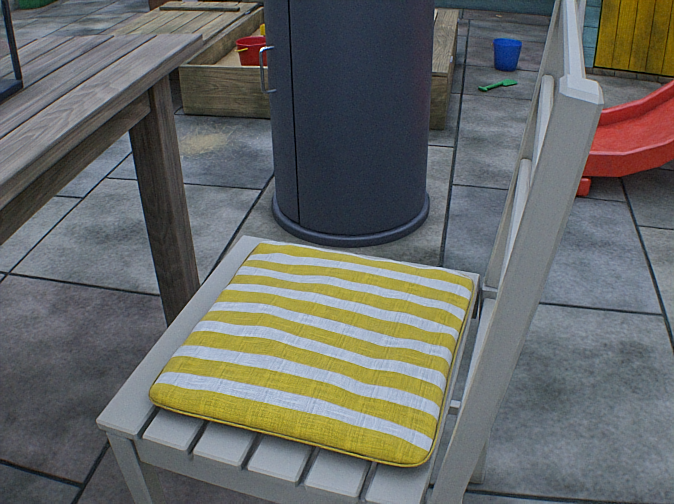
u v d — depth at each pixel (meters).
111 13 4.571
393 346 0.764
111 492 1.139
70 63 0.925
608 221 1.934
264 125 2.585
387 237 1.836
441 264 1.762
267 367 0.724
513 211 0.683
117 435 0.713
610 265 1.736
